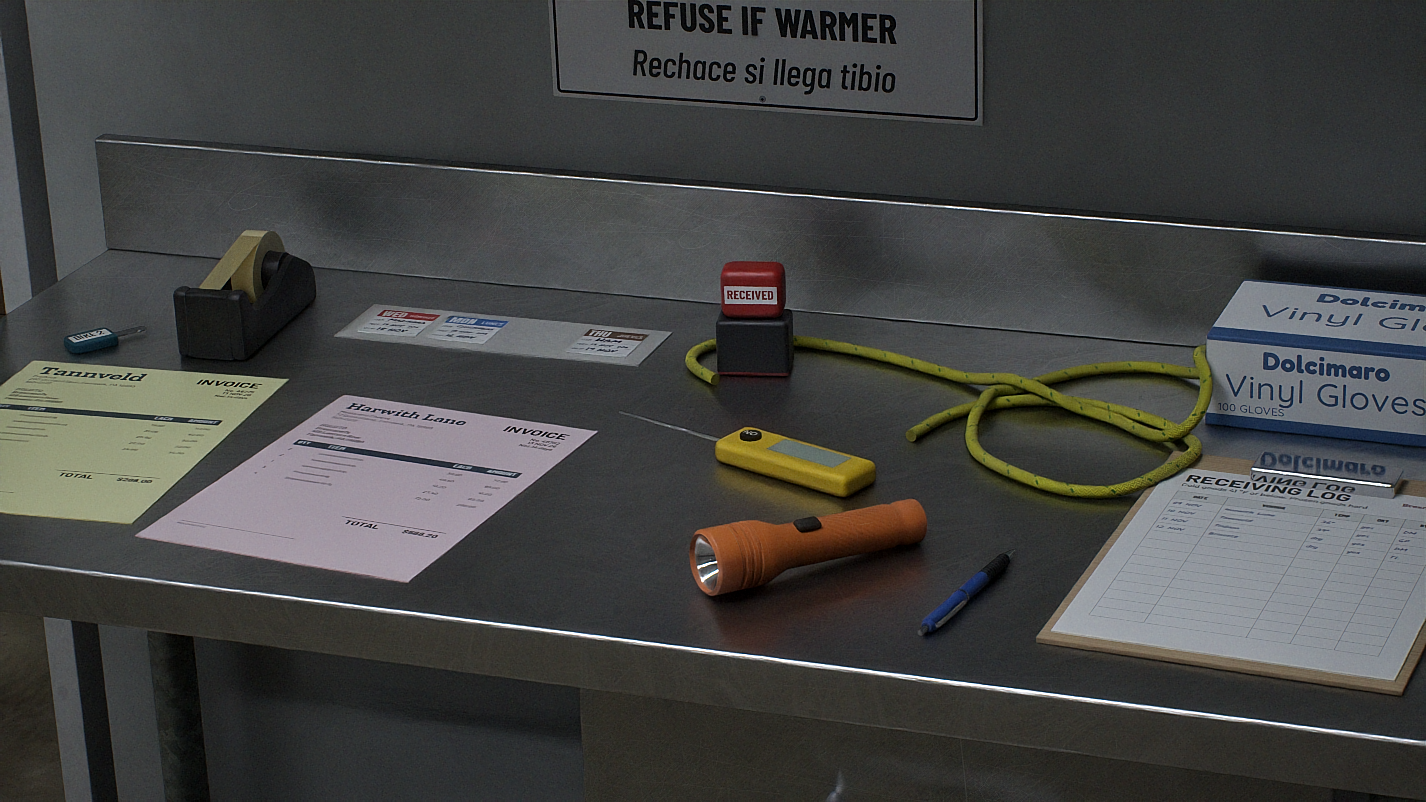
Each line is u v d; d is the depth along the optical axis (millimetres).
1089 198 2541
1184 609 2090
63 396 2520
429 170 2707
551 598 2152
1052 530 2225
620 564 2198
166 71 2785
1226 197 2503
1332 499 2242
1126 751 1996
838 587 2152
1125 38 2485
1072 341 2555
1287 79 2453
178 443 2423
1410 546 2167
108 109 2819
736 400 2466
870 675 2038
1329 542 2177
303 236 2772
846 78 2571
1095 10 2485
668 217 2647
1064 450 2353
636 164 2665
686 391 2486
